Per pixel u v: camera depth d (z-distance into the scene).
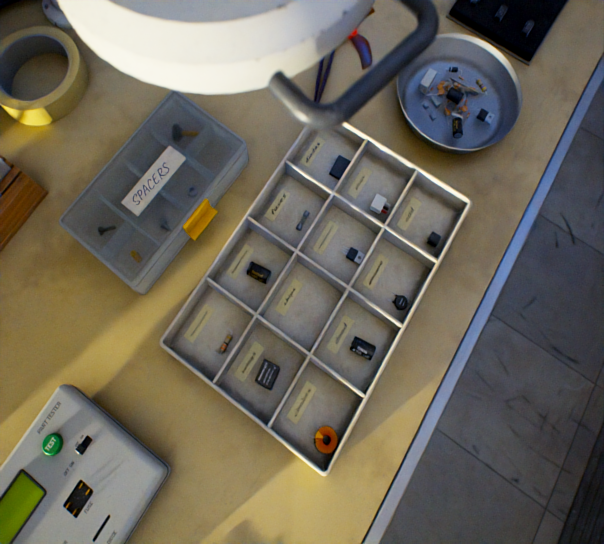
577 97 0.488
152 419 0.397
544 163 0.466
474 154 0.469
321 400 0.398
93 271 0.436
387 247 0.438
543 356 1.205
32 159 0.471
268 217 0.447
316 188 0.445
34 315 0.424
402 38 0.511
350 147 0.469
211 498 0.379
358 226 0.444
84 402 0.371
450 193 0.436
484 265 0.435
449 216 0.446
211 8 0.146
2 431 0.395
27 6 0.528
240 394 0.400
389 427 0.394
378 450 0.389
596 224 1.311
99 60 0.506
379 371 0.384
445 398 0.401
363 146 0.447
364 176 0.459
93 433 0.362
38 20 0.523
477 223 0.447
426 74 0.475
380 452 0.388
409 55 0.154
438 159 0.468
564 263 1.278
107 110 0.487
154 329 0.420
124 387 0.405
